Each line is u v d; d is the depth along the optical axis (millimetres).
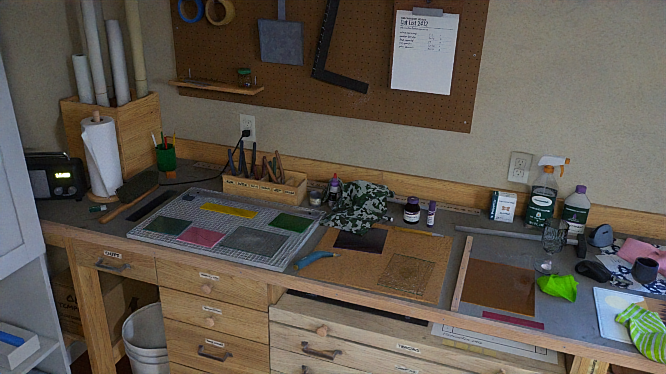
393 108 2006
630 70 1725
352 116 2072
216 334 1827
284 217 1906
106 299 2162
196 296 1786
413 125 2007
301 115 2169
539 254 1764
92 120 1948
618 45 1708
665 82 1706
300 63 2024
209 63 2183
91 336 2088
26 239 1708
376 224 1902
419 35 1831
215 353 1867
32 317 1942
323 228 1877
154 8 2193
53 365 2020
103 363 2182
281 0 1947
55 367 2021
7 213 1634
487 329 1443
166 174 2201
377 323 1659
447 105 1936
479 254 1753
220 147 2325
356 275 1613
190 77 2215
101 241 1796
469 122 1934
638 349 1353
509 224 1944
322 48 1965
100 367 2168
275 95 2143
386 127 2071
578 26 1723
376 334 1602
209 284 1738
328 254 1686
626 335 1406
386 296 1533
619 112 1784
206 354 1833
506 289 1581
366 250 1743
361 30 1929
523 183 1984
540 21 1753
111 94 2313
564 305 1520
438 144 2031
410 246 1774
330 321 1642
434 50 1835
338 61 2003
